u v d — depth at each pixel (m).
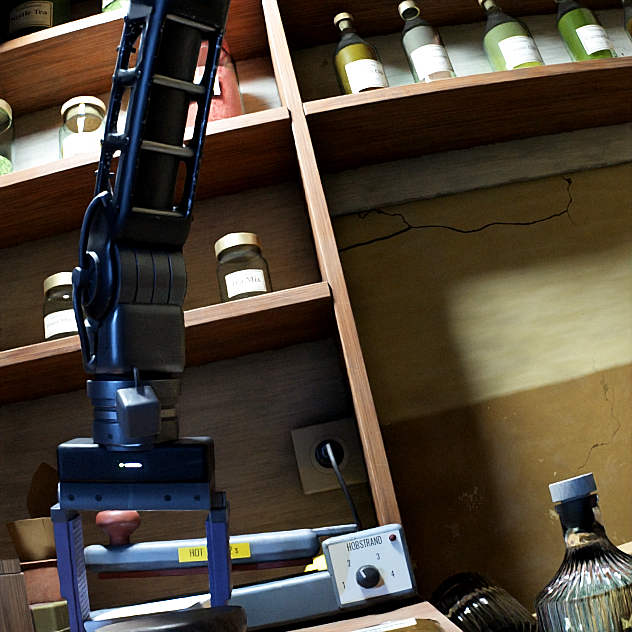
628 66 0.879
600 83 0.910
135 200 0.460
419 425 0.903
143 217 0.453
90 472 0.455
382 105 0.873
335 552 0.599
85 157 0.849
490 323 0.946
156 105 0.451
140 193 0.460
